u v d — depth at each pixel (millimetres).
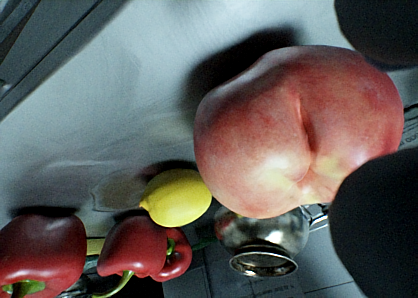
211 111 83
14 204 174
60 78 96
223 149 76
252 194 80
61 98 104
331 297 438
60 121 116
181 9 85
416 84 176
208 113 85
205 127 83
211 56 106
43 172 149
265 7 92
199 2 84
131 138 142
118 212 244
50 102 104
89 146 138
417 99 199
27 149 127
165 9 83
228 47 104
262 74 81
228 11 90
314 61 74
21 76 220
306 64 74
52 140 126
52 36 224
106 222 261
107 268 210
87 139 132
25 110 105
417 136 193
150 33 89
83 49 88
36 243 162
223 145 75
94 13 95
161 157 171
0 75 319
